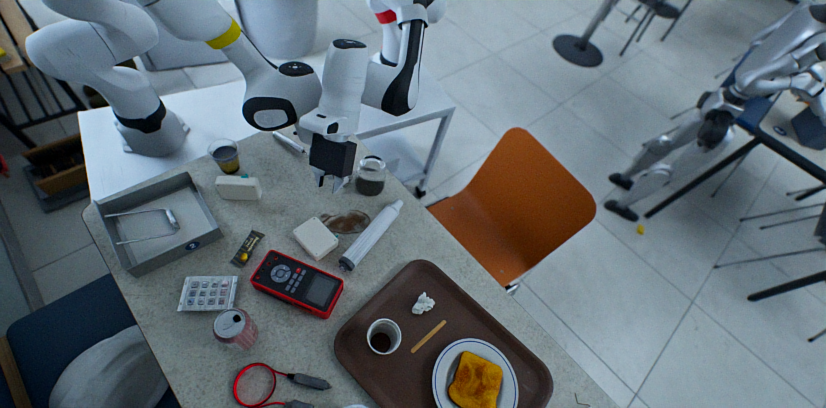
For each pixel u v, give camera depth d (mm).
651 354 1659
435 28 2838
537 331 866
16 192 1597
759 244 2139
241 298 798
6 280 1265
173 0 579
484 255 1296
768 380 1682
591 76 2822
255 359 738
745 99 1487
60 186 1562
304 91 748
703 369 1660
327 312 767
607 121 2546
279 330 775
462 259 939
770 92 1304
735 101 1496
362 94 776
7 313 1160
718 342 1747
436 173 2039
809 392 1682
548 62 2832
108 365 816
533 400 775
